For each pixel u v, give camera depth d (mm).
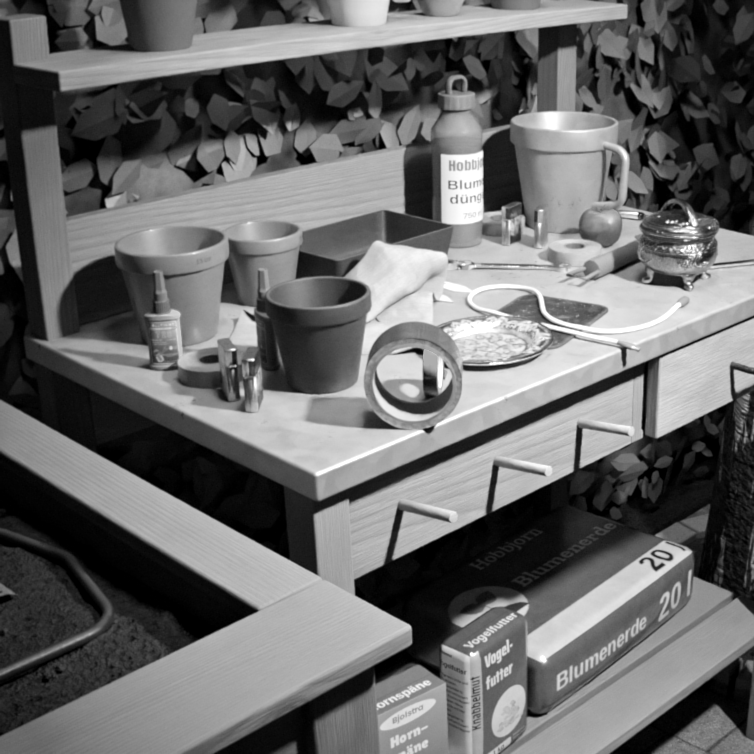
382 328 1487
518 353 1421
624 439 1593
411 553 2336
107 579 1208
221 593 1080
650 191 2592
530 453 1454
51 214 1415
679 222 1659
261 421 1267
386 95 1994
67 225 1456
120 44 1461
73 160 1619
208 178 1795
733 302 1650
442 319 1556
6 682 1048
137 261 1387
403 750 1578
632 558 2056
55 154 1396
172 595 1167
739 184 2758
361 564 1289
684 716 2258
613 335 1522
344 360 1324
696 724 2238
